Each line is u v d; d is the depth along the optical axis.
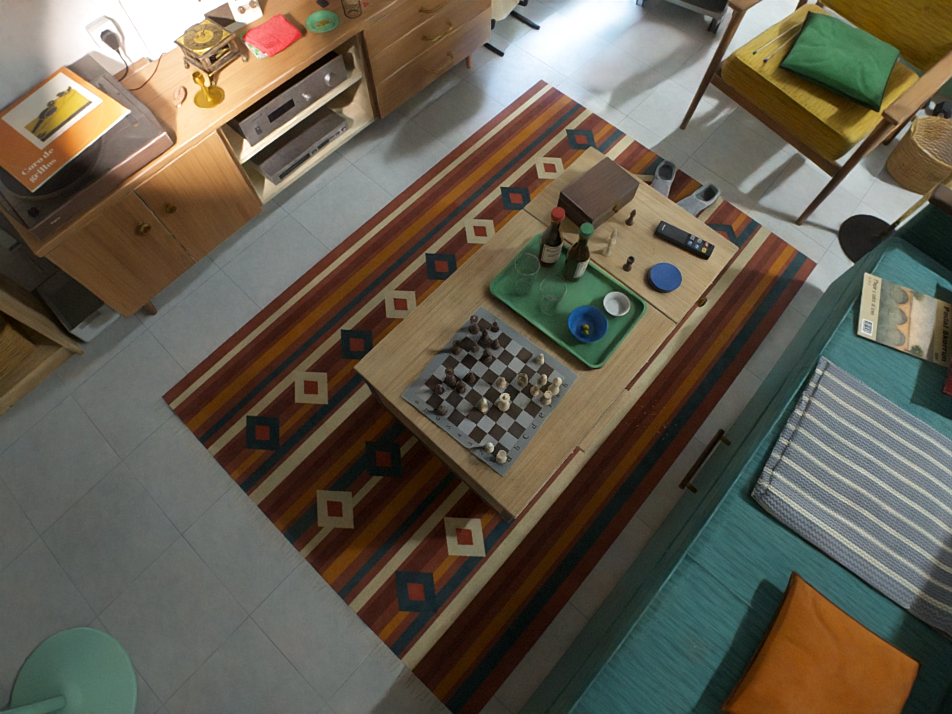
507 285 1.460
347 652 1.474
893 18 1.864
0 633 1.443
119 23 1.492
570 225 1.551
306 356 1.818
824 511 1.233
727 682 1.094
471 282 1.466
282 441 1.701
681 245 1.524
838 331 1.444
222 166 1.622
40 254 1.329
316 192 2.092
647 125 2.281
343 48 1.834
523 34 2.486
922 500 1.248
